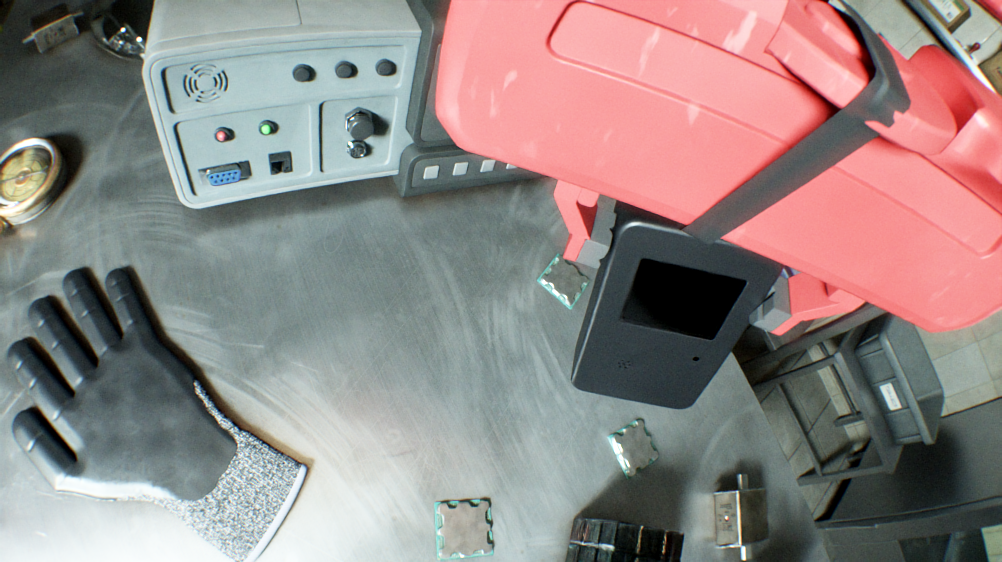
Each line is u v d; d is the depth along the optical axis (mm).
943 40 949
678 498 337
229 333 275
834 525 1273
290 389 275
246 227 312
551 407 336
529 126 110
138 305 250
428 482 280
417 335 325
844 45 67
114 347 231
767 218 106
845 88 62
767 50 73
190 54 198
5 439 177
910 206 85
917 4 898
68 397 205
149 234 279
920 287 99
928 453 1195
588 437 335
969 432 1078
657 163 106
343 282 323
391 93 293
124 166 292
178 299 270
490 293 363
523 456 311
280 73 241
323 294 313
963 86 65
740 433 391
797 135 87
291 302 301
